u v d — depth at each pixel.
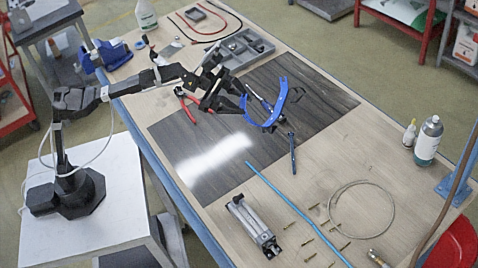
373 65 2.824
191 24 1.819
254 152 1.218
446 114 2.397
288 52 1.577
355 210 1.033
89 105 0.962
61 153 1.068
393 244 0.944
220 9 1.893
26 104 2.442
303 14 3.425
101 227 1.132
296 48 3.062
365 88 2.653
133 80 0.992
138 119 1.381
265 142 1.244
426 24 2.540
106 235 1.110
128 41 1.775
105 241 1.095
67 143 2.544
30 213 1.183
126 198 1.208
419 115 2.418
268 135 1.264
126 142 1.390
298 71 1.484
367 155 1.165
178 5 3.792
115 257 1.564
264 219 1.044
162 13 3.711
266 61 1.550
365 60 2.874
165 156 1.242
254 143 1.245
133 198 1.206
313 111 1.322
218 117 1.346
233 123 1.319
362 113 1.294
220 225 1.042
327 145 1.211
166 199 1.728
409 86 2.623
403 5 2.792
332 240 0.975
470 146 0.820
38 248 1.083
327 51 2.997
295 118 1.307
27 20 2.170
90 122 2.677
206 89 1.006
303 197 1.083
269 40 1.655
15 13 2.096
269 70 1.505
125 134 1.421
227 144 1.253
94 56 1.598
